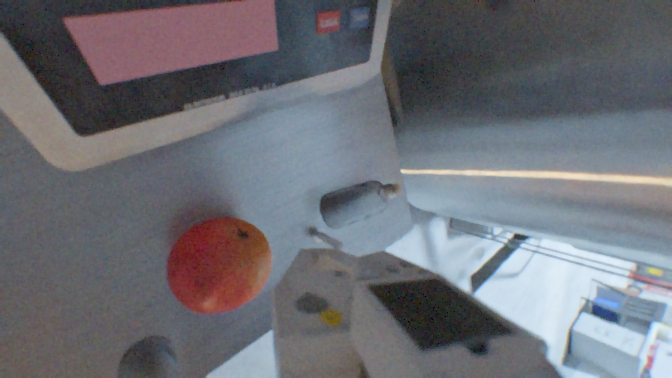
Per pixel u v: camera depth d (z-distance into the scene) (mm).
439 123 849
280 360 85
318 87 230
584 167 601
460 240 2069
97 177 192
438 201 1086
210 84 174
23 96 126
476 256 2236
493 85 692
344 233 321
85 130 148
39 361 189
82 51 129
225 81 179
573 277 3785
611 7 505
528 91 631
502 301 2636
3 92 122
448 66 789
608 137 545
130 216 206
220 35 160
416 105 902
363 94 307
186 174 222
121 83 146
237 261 183
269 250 209
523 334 58
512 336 58
